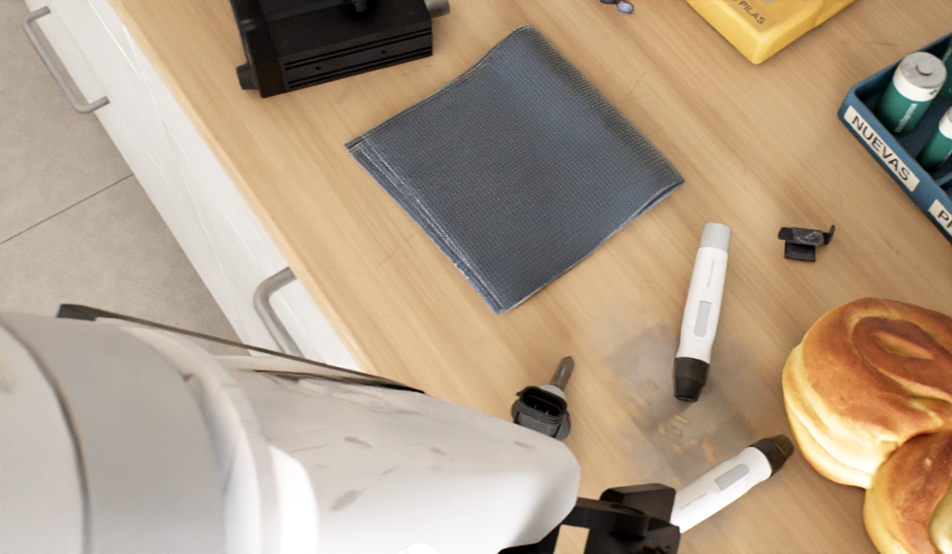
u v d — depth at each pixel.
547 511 0.250
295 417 0.217
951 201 0.618
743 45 0.680
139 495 0.169
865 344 0.553
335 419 0.224
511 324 0.604
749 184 0.650
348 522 0.196
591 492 0.563
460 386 0.587
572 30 0.698
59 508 0.156
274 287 0.692
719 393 0.589
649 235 0.632
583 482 0.565
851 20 0.708
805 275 0.623
